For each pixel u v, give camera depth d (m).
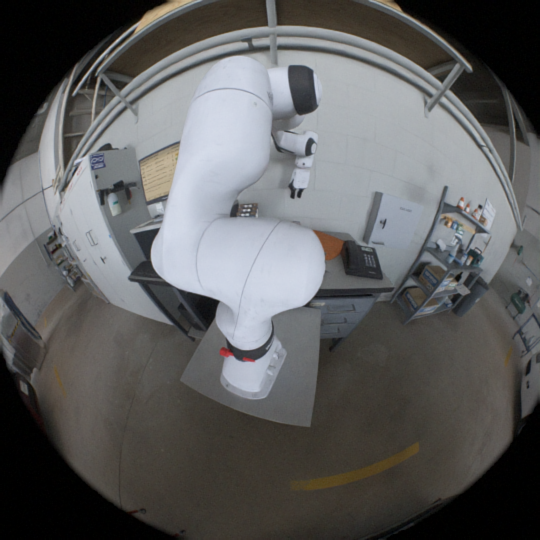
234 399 0.246
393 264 1.140
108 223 0.480
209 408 0.644
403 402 0.544
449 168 0.446
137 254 0.792
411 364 0.798
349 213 0.882
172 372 0.815
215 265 0.115
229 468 0.263
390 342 1.048
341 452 0.361
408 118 0.344
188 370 0.289
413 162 0.550
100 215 0.408
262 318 0.158
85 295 1.225
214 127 0.072
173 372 0.818
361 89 0.309
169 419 0.467
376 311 1.391
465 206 0.518
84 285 1.457
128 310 1.256
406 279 1.213
